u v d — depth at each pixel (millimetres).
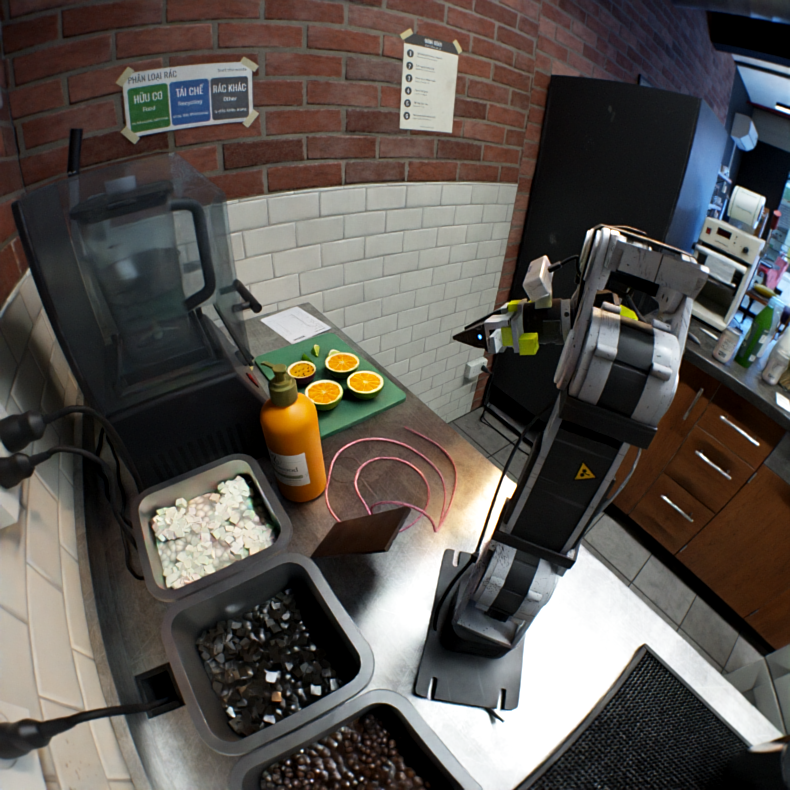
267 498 419
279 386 462
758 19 1048
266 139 774
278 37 620
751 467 939
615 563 1395
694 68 1557
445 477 632
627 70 1265
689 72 1551
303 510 566
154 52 499
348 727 270
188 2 461
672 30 1228
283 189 876
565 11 911
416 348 1547
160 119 601
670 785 231
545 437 285
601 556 1427
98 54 431
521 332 458
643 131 905
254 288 994
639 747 281
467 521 565
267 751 217
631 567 1374
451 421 2066
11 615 201
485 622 364
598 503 278
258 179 825
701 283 179
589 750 289
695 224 1157
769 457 873
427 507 583
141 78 519
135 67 497
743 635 1033
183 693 243
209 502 442
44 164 499
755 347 918
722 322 1168
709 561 1141
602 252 229
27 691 165
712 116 787
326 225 1010
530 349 437
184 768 264
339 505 578
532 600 305
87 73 443
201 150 701
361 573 491
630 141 959
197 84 598
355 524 497
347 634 306
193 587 325
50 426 471
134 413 435
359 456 659
